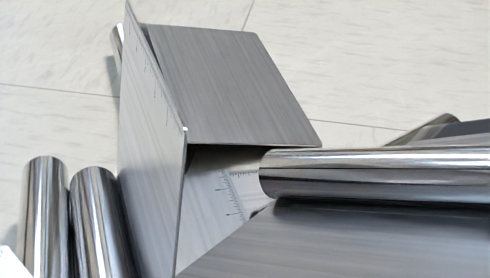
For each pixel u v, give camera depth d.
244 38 0.548
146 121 0.272
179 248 0.345
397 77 0.512
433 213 0.288
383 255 0.269
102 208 0.330
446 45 0.549
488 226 0.263
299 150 0.343
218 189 0.393
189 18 0.582
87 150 0.442
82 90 0.496
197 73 0.484
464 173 0.270
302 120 0.465
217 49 0.521
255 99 0.473
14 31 0.565
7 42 0.551
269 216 0.343
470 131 0.366
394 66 0.524
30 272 0.292
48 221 0.325
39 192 0.347
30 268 0.294
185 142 0.204
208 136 0.423
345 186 0.313
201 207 0.377
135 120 0.301
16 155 0.438
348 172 0.311
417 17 0.586
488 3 0.609
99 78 0.509
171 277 0.224
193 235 0.354
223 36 0.542
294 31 0.565
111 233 0.312
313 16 0.586
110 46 0.545
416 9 0.598
